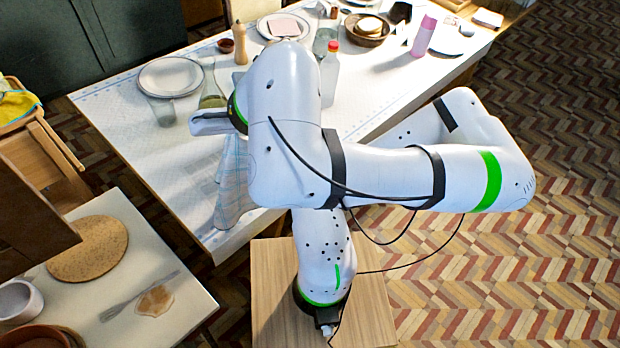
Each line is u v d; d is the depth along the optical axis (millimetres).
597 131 2622
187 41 2590
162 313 875
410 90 1452
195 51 1437
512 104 2693
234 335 1522
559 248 1976
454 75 1656
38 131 914
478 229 1989
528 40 3286
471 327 1660
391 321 953
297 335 905
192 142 1160
